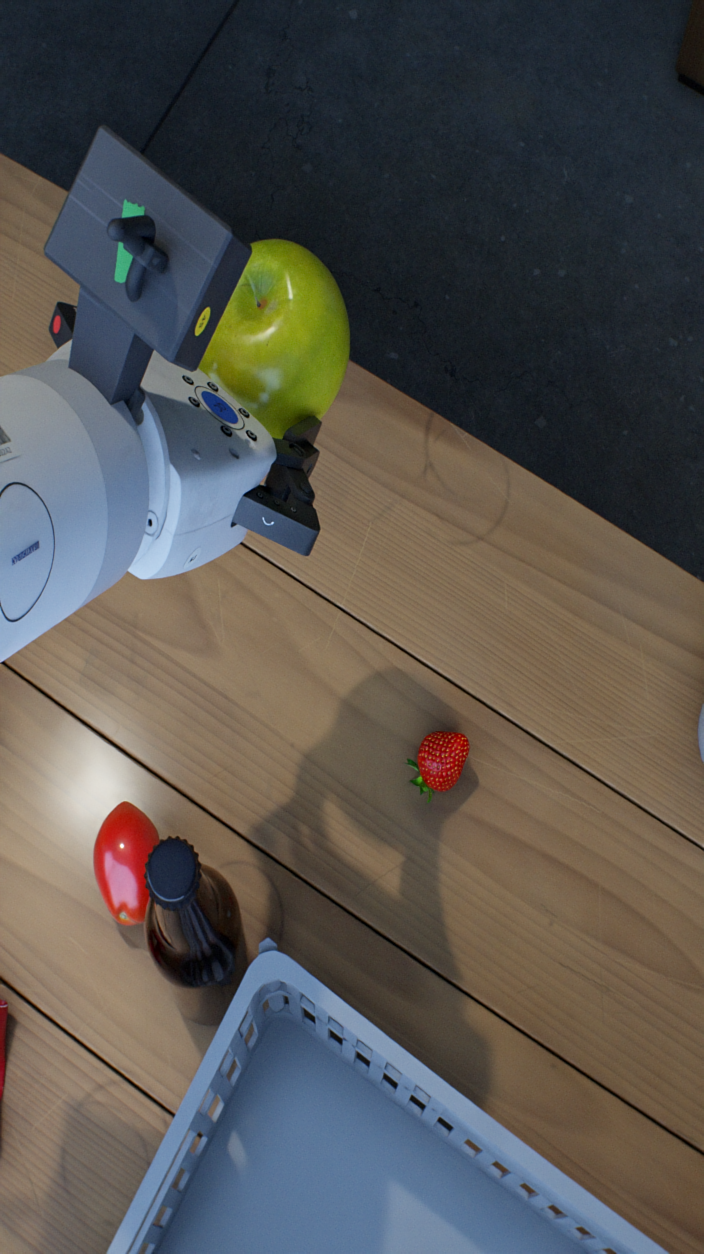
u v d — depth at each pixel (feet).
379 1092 2.724
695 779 2.974
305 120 6.897
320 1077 2.733
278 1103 2.714
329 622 3.090
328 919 2.861
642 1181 2.680
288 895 2.877
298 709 3.019
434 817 2.939
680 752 2.995
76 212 1.507
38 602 1.405
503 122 6.914
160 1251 2.610
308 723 3.008
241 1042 2.491
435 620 3.095
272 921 2.858
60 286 3.394
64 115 6.902
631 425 6.306
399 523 3.177
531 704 3.030
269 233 6.647
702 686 3.049
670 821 2.941
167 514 1.707
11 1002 2.789
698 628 3.097
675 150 6.879
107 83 6.978
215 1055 2.218
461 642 3.078
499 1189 2.660
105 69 7.012
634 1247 2.118
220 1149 2.681
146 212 1.488
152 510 1.695
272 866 2.898
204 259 1.476
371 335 6.450
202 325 1.526
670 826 2.943
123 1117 2.714
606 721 3.018
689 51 6.827
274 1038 2.759
